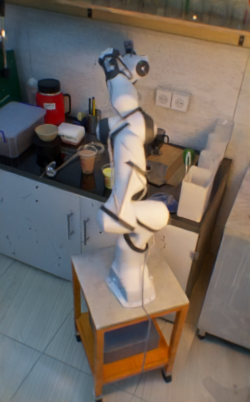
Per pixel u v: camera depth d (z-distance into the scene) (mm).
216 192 1945
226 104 2020
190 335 2175
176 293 1595
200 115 2112
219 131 2121
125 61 1769
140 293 1522
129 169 1361
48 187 1974
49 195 2006
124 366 1784
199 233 1753
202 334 2130
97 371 1658
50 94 2173
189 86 2045
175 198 1889
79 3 1801
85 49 2163
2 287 2351
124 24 2009
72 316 2225
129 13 1736
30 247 2340
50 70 2333
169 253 1895
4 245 2442
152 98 2169
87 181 1954
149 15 1706
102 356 1595
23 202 2123
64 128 2205
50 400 1865
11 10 2210
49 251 2285
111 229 1380
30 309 2245
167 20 1688
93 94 2308
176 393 1924
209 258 2630
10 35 2306
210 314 1949
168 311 1560
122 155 1362
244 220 1623
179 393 1925
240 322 1894
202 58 1937
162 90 2083
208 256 2644
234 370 2032
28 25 2221
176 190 1939
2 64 2147
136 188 1374
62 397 1878
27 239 2306
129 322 1510
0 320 2179
